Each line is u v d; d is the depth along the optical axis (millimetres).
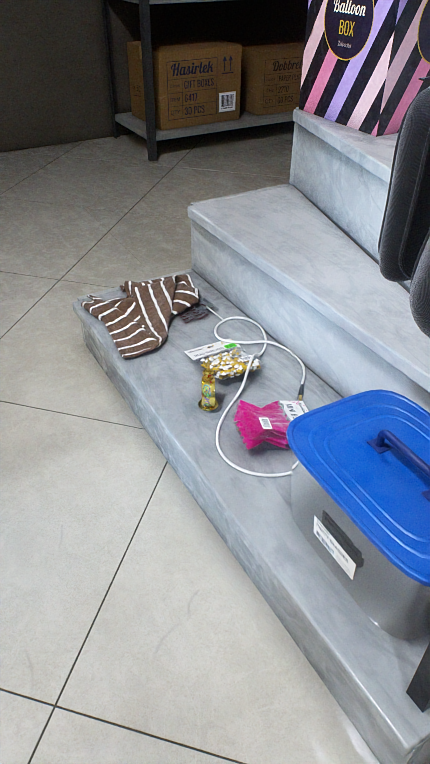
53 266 1955
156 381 1224
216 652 912
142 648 916
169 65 2703
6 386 1439
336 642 777
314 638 855
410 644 775
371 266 1236
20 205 2385
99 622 950
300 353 1279
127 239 2130
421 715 705
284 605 917
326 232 1374
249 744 809
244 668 892
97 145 3059
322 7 1326
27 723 828
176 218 2289
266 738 815
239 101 2986
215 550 1062
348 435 851
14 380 1459
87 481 1193
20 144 2979
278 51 2954
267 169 2770
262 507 958
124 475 1207
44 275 1903
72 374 1480
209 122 2963
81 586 1002
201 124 2949
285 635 935
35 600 980
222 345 1323
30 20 2707
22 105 2885
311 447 829
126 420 1343
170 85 2756
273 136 3218
